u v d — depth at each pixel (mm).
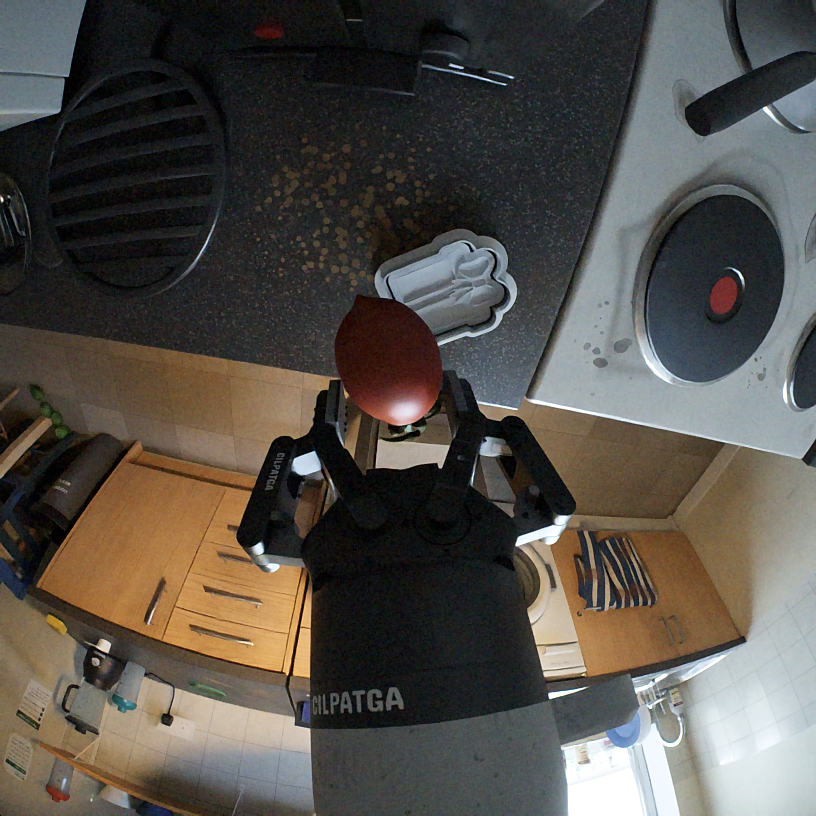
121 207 184
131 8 110
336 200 212
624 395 311
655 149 194
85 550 955
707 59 143
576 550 1501
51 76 106
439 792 51
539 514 142
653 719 1174
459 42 110
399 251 231
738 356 277
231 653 878
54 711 707
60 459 1563
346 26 112
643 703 1008
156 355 1239
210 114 160
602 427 1463
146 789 644
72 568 878
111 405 1363
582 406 317
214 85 161
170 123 167
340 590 96
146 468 1360
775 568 1072
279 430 1444
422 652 77
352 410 1395
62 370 1250
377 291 247
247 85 164
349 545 127
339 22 106
